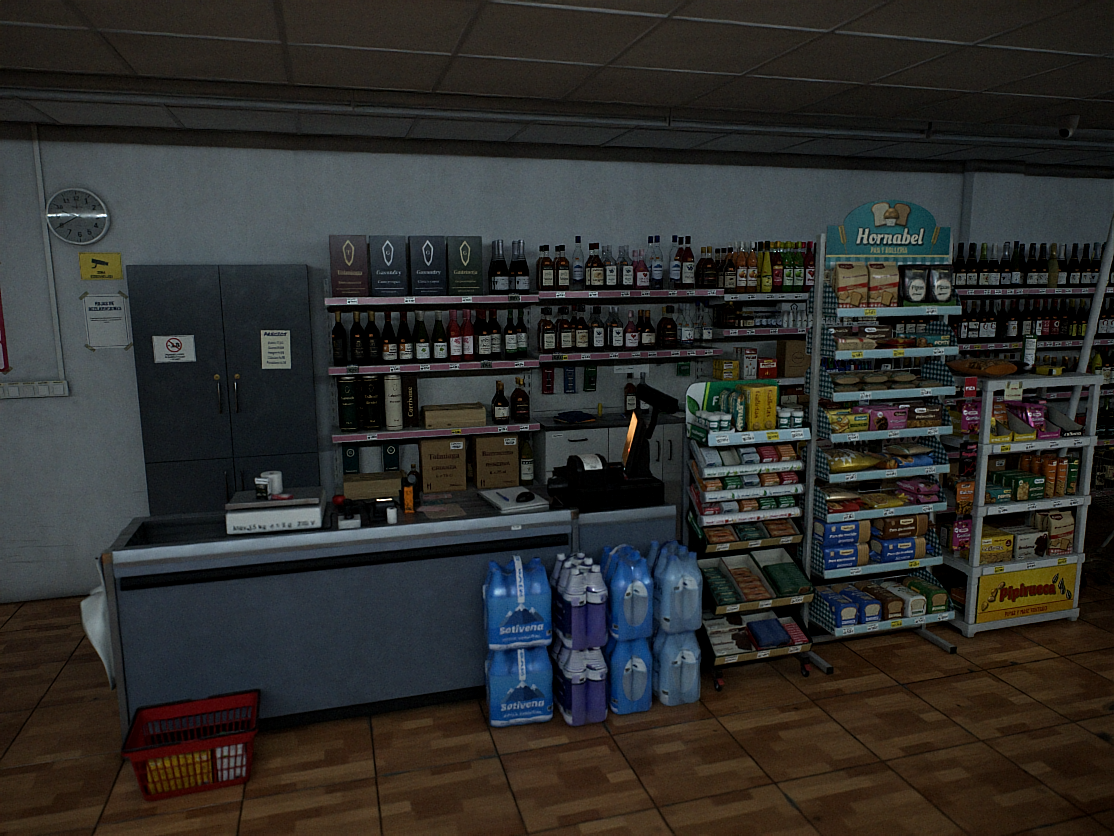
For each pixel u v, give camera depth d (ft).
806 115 13.326
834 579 12.847
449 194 15.683
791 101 12.410
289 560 9.929
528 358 15.674
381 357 15.553
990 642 12.700
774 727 10.341
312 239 15.104
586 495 11.193
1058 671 11.747
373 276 14.433
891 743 9.963
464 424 15.230
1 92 10.293
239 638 9.925
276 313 14.210
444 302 14.670
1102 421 19.737
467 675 10.862
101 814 8.761
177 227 14.429
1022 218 19.626
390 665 10.532
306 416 14.633
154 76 10.547
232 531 9.957
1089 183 20.034
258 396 14.344
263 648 10.028
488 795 9.019
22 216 13.732
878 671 11.791
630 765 9.566
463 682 10.862
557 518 10.852
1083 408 20.434
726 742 10.014
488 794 9.036
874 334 11.996
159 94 11.624
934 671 11.778
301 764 9.630
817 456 11.809
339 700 10.411
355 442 15.336
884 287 11.353
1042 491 12.891
